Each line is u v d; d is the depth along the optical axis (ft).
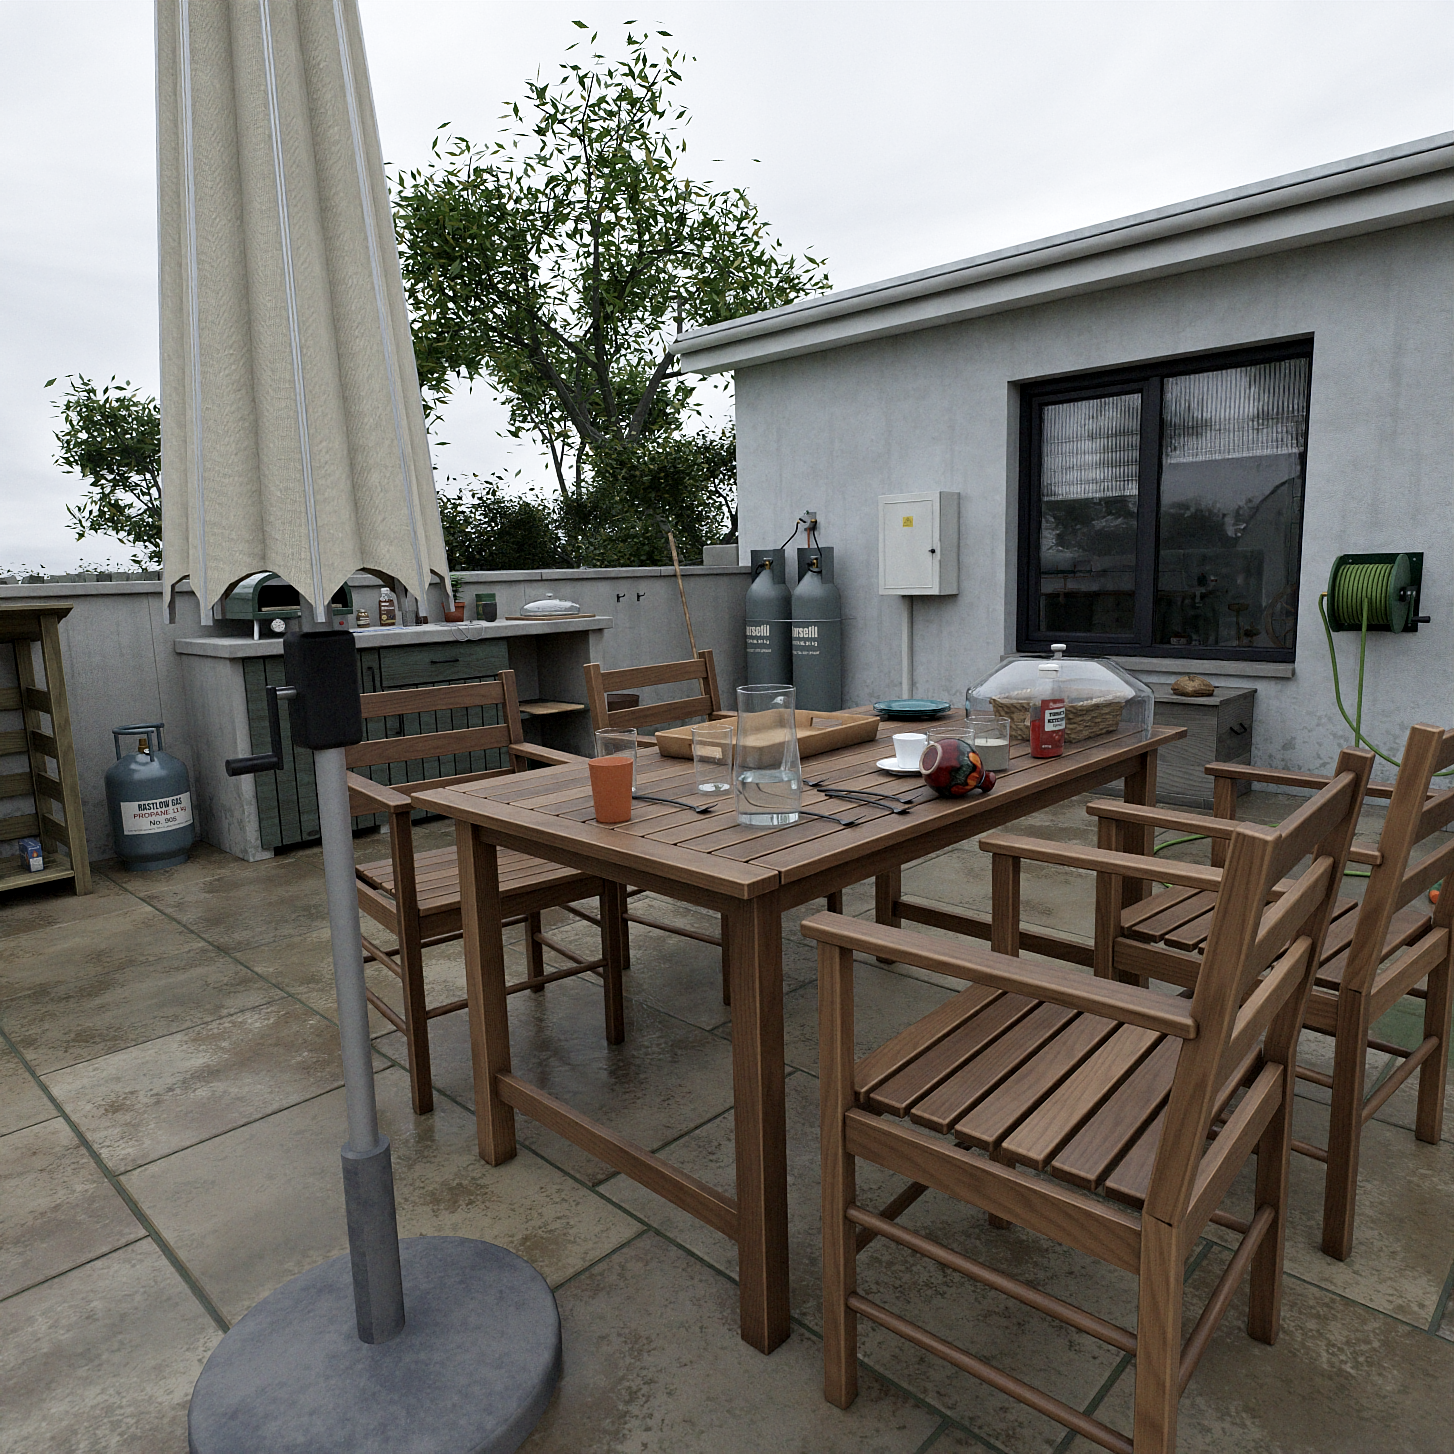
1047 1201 3.710
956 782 5.476
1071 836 13.716
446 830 15.018
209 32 3.558
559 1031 8.314
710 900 4.752
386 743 8.204
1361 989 5.118
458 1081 7.538
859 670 21.204
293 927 10.989
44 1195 6.270
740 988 4.608
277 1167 6.498
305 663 4.105
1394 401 14.143
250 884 12.597
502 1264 5.253
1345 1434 4.311
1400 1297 5.092
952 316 18.171
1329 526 14.893
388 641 14.506
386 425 3.891
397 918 6.916
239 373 3.665
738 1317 5.084
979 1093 4.294
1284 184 13.930
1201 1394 4.538
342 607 14.228
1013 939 5.435
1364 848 5.034
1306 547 15.137
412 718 15.007
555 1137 6.753
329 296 3.768
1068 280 16.233
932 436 19.280
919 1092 4.314
